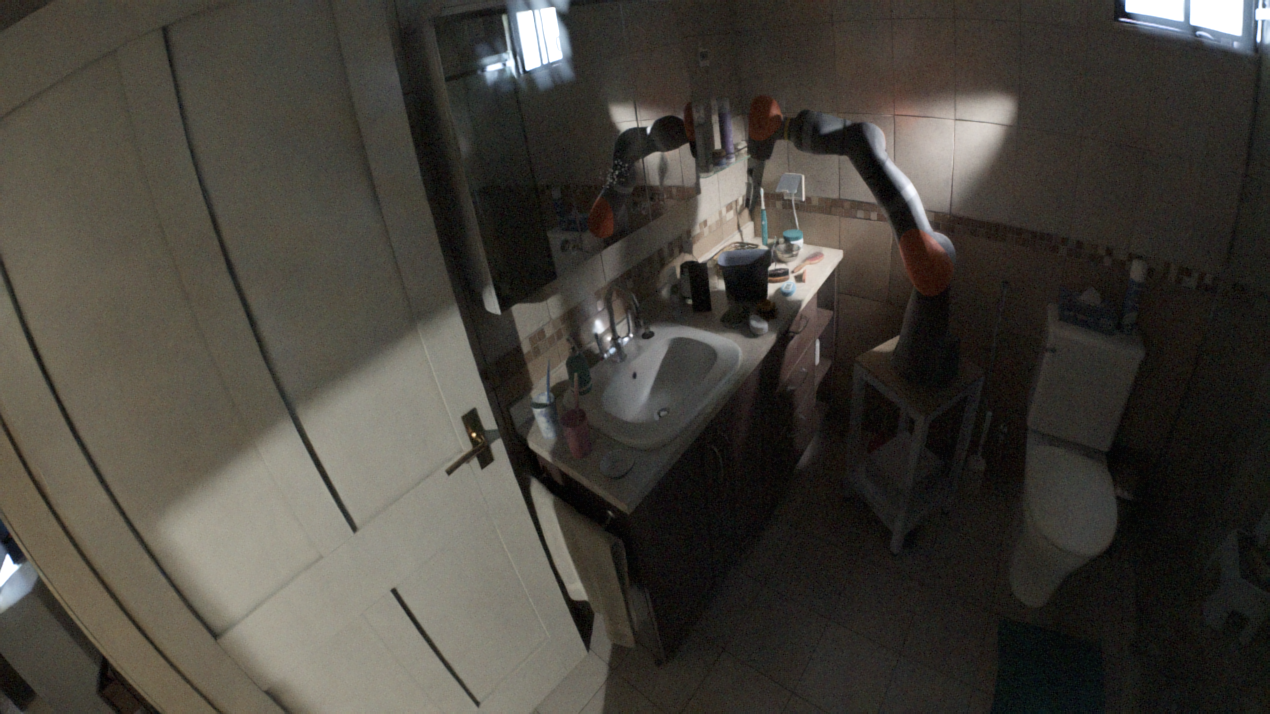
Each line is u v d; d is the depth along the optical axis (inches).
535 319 54.42
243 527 27.91
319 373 31.79
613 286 55.52
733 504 63.67
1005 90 50.78
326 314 31.52
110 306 18.44
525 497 54.35
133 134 17.77
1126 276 46.61
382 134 31.58
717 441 55.85
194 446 24.42
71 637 36.30
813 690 53.73
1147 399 48.49
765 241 84.06
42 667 30.73
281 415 29.36
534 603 53.82
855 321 83.65
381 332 35.37
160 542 22.35
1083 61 41.32
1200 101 30.82
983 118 54.65
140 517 21.05
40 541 14.50
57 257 14.80
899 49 58.97
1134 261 42.48
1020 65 47.90
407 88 37.20
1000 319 62.06
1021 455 68.37
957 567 61.84
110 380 18.89
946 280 52.00
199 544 24.97
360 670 37.37
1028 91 48.50
